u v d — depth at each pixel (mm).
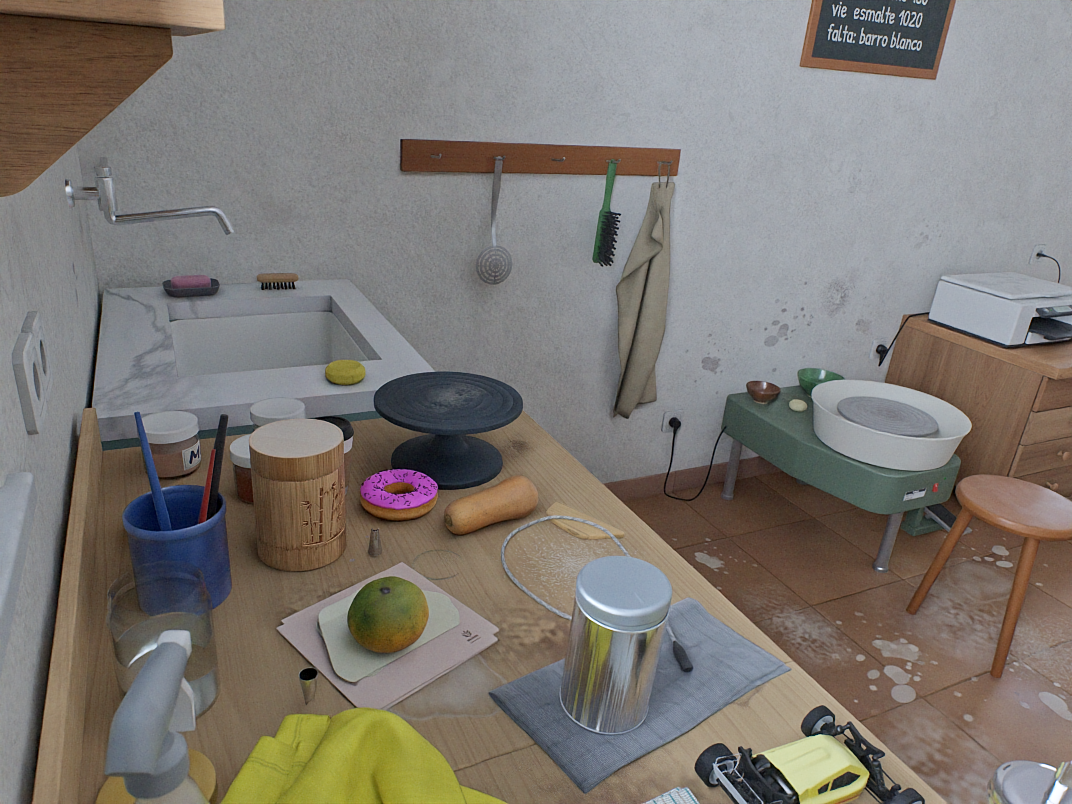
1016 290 2792
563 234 2321
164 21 577
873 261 2930
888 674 2077
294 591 871
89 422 1068
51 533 808
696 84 2315
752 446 2678
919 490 2346
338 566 920
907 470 2320
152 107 1749
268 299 1852
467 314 2288
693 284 2605
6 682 555
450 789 619
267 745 640
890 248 2942
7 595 508
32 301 869
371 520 1018
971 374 2864
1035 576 2575
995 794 523
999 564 2622
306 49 1835
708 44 2281
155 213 1459
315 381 1392
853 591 2424
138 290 1834
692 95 2324
